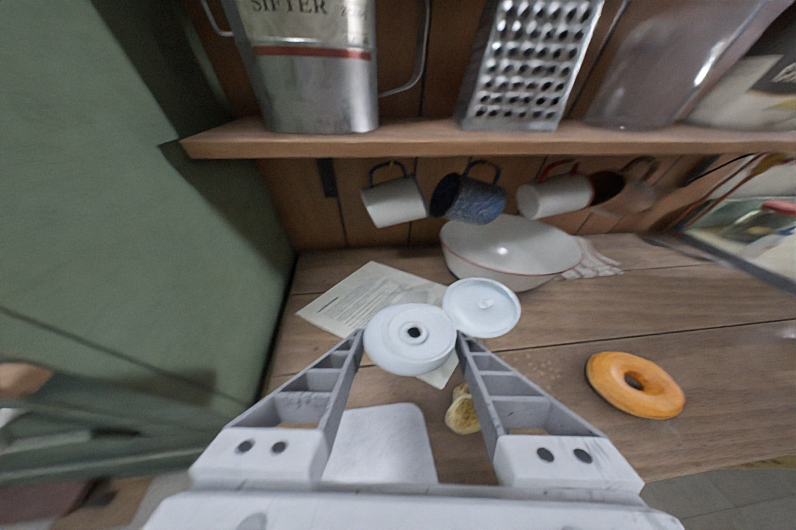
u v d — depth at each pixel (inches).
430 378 13.70
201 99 11.43
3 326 4.55
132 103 7.78
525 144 10.09
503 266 22.16
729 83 13.17
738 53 15.34
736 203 25.28
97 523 29.30
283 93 8.84
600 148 10.66
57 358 5.27
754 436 11.81
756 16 13.98
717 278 21.64
